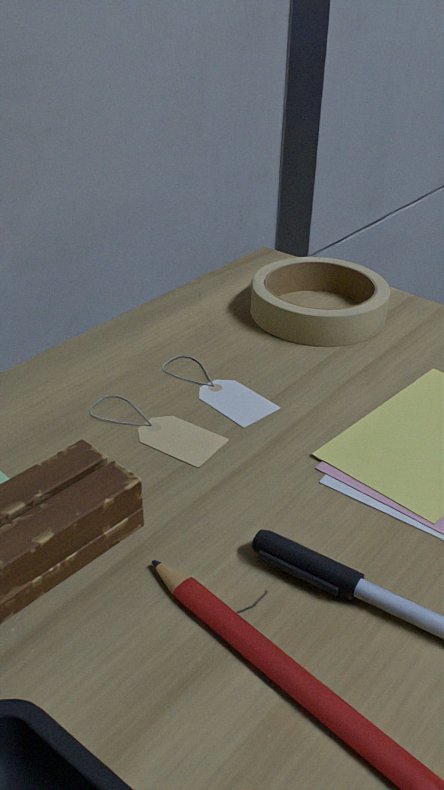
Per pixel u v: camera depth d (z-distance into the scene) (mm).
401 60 887
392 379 452
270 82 701
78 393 434
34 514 303
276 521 344
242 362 467
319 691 260
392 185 998
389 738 246
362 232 979
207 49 616
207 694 266
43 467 329
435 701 264
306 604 302
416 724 256
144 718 257
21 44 476
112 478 323
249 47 657
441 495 358
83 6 502
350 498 359
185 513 348
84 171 562
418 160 1034
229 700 264
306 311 477
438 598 306
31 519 300
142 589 308
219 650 282
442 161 1104
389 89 890
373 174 941
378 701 264
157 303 536
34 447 389
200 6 590
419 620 286
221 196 709
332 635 289
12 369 455
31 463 378
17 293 556
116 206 603
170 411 419
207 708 261
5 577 281
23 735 234
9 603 289
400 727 255
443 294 1335
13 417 412
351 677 273
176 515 347
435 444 393
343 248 953
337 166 861
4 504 307
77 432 401
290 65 710
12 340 569
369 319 484
